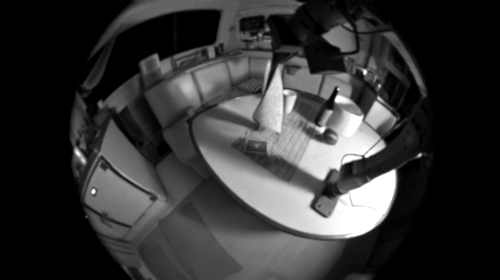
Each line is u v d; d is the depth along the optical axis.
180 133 0.895
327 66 0.100
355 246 0.423
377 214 0.187
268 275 0.440
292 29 0.113
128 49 0.416
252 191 0.332
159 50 0.868
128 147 0.622
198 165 0.859
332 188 0.276
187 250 0.547
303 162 0.395
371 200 0.240
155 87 0.735
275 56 0.212
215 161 0.405
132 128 1.199
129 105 1.354
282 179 0.355
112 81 0.468
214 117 0.581
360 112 0.417
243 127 0.524
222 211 0.856
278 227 0.245
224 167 0.389
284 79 1.268
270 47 1.372
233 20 1.256
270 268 0.492
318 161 0.394
